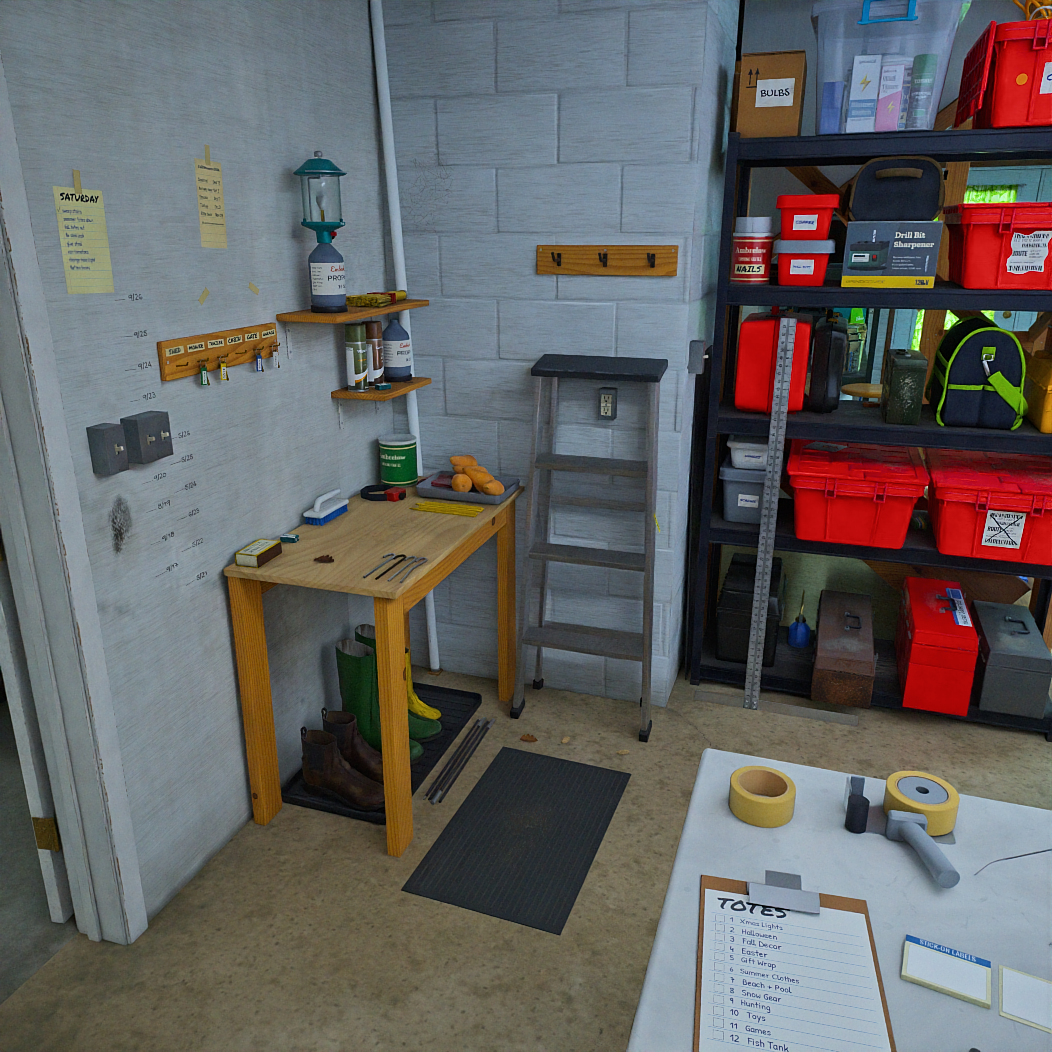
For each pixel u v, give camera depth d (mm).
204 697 2356
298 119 2494
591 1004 2004
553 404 2964
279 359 2520
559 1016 1974
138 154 1949
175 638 2222
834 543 3053
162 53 1988
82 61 1788
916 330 7819
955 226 2823
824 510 2976
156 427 2015
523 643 3076
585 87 2676
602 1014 1979
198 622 2300
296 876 2395
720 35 2782
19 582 1912
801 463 3049
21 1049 1908
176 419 2144
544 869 2413
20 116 1668
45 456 1788
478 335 3021
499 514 2959
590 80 2666
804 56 2692
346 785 2663
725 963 1165
